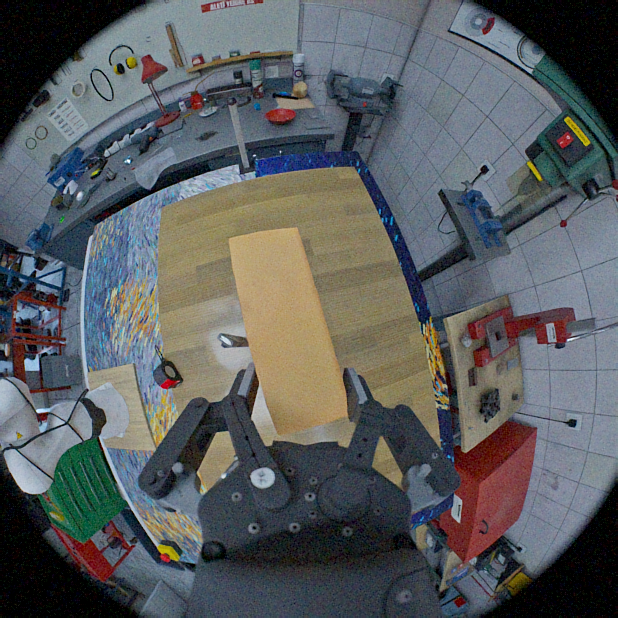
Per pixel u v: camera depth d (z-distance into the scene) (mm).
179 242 519
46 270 1232
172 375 419
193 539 336
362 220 574
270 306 128
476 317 639
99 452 633
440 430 475
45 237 452
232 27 283
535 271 505
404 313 529
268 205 560
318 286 524
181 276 502
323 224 560
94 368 421
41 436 116
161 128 636
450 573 385
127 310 470
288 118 648
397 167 1215
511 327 556
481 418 567
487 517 370
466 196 509
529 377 574
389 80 639
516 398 563
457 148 667
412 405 484
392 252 561
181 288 496
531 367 566
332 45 488
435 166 876
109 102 357
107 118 447
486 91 320
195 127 636
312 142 730
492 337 566
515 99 233
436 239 1111
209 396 452
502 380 602
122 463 370
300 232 549
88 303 456
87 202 529
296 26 345
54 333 1119
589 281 258
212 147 606
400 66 600
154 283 492
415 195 1159
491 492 399
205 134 623
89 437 250
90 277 473
